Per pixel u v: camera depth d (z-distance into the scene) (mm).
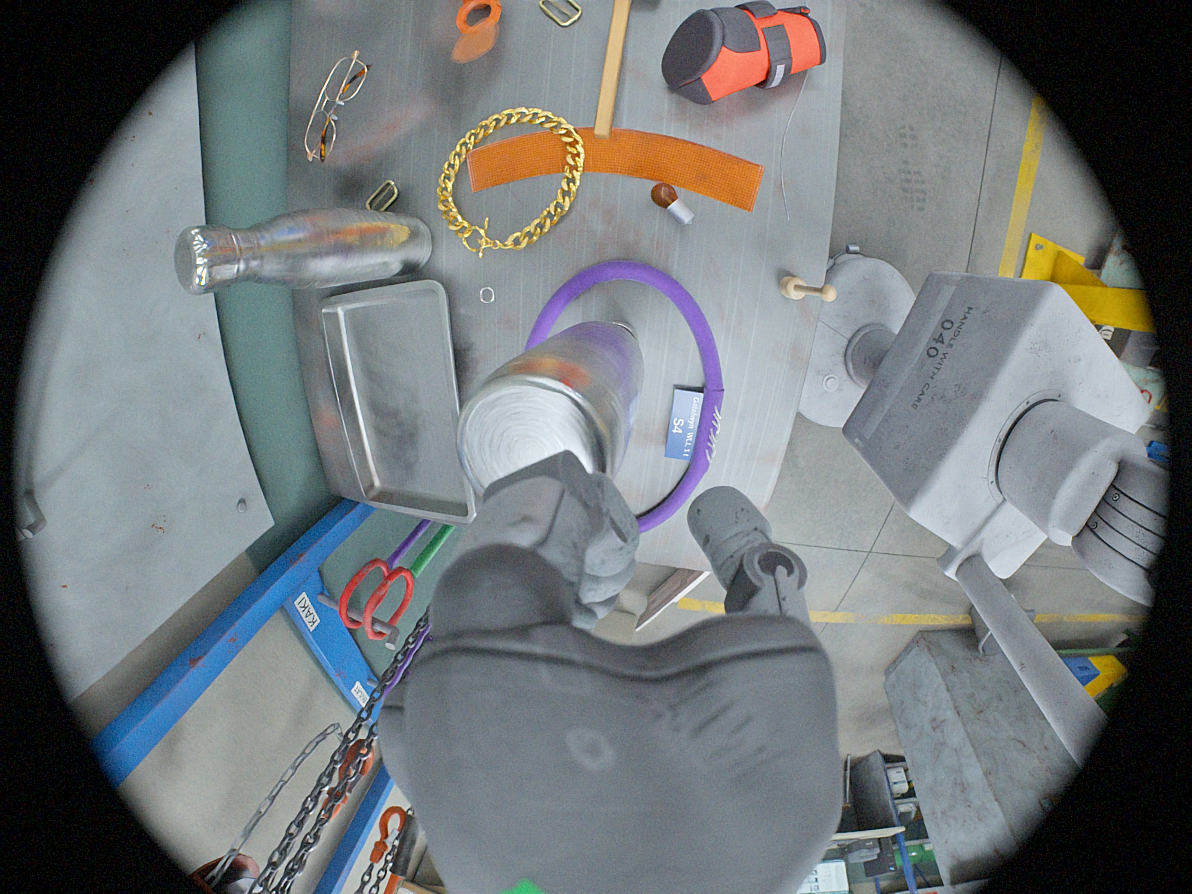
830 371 874
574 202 319
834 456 1231
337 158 318
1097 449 191
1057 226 628
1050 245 658
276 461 449
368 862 581
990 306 315
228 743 320
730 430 394
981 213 714
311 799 284
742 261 316
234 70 204
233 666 356
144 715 196
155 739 200
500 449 152
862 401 581
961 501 365
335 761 338
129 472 215
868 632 1581
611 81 237
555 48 241
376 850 415
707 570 485
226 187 261
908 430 440
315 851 430
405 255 320
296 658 486
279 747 413
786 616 55
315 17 225
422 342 413
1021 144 564
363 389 458
